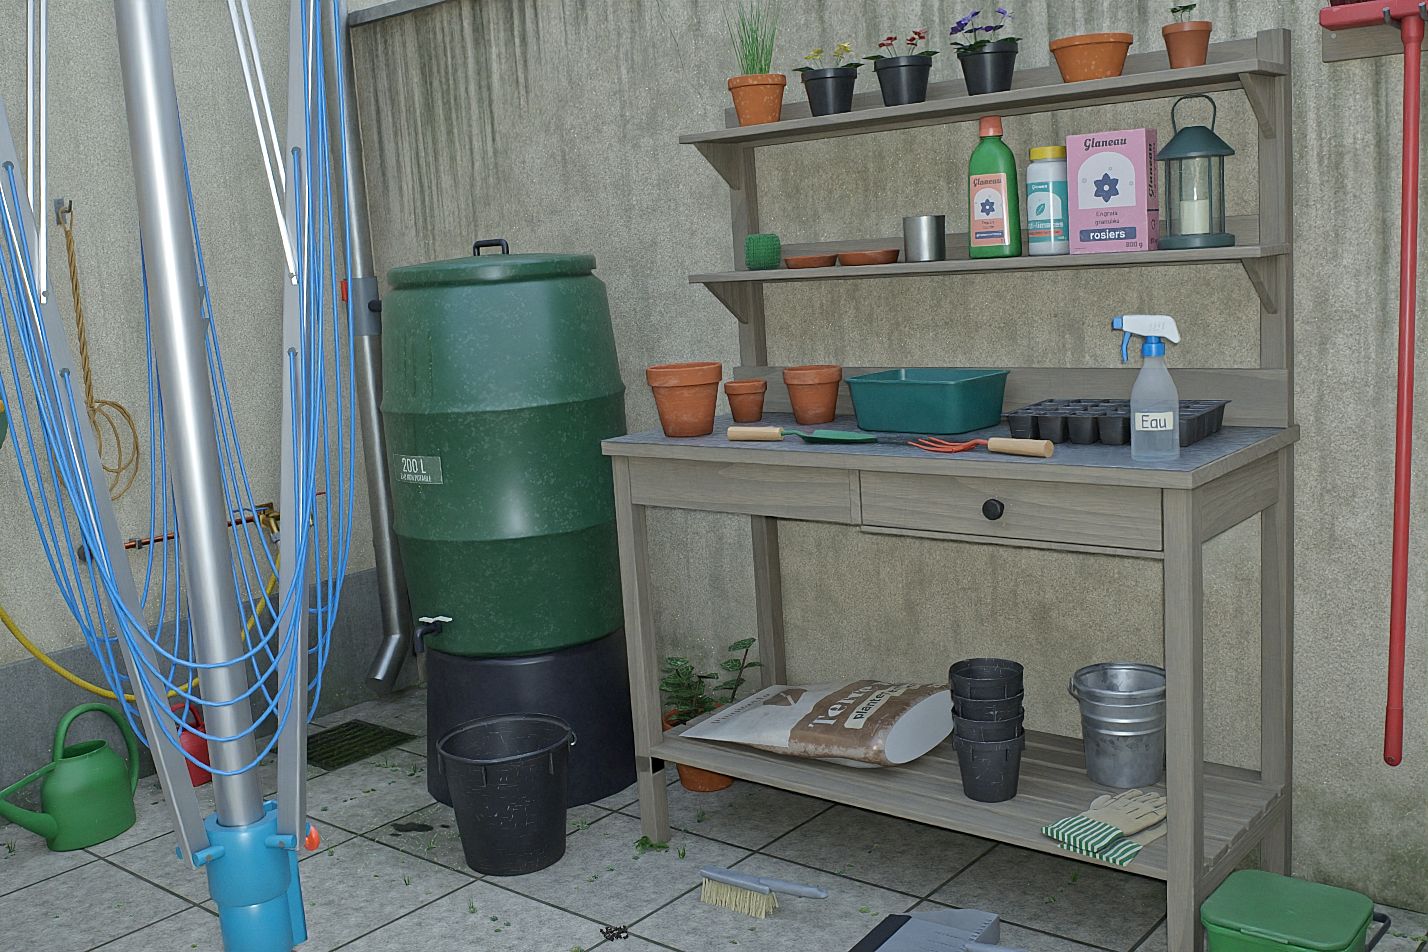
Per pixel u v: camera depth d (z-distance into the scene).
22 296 1.170
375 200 3.946
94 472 1.243
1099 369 2.549
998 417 2.617
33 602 3.296
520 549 3.043
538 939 2.554
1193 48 2.262
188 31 3.517
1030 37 2.611
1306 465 2.417
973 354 2.803
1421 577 2.324
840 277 2.901
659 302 3.320
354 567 3.998
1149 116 2.492
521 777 2.773
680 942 2.508
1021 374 2.652
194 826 1.336
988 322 2.770
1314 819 2.509
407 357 3.040
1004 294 2.737
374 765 3.513
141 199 1.269
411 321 3.024
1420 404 2.280
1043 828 2.319
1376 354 2.312
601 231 3.403
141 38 1.243
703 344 3.254
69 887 2.900
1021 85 2.571
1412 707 2.367
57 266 3.297
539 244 3.549
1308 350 2.382
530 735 3.012
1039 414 2.374
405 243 3.891
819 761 2.746
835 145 2.930
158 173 1.263
